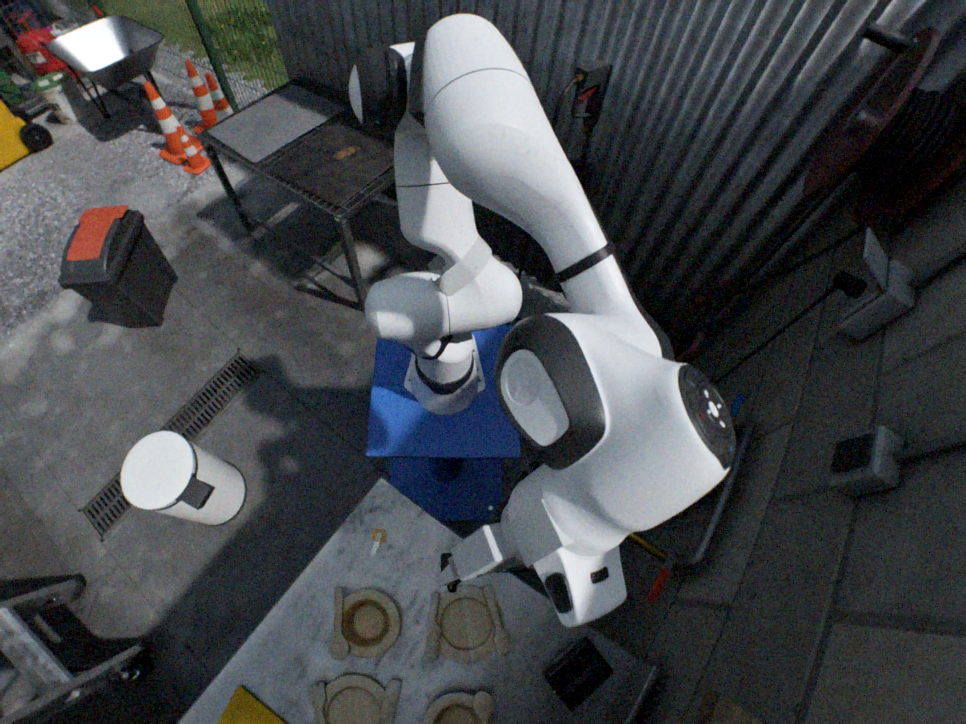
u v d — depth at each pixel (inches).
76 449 62.81
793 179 40.12
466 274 24.52
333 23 60.81
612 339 11.39
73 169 97.39
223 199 92.33
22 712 33.47
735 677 18.94
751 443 34.36
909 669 11.80
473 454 36.13
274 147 64.51
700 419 9.01
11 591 51.58
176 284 80.15
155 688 48.14
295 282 81.54
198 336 74.72
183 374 70.88
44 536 55.80
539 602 27.69
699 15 34.60
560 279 16.08
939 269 21.09
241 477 62.41
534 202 14.68
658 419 9.40
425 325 25.57
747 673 18.40
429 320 25.42
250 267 82.91
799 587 18.99
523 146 12.93
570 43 44.11
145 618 52.17
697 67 38.14
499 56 13.01
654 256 60.30
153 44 88.15
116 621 51.52
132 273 66.35
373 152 64.33
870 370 23.66
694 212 50.50
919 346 20.31
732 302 56.60
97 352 71.79
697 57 37.25
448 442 36.51
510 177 13.66
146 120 108.50
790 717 14.66
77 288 59.65
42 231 86.34
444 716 23.76
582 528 11.20
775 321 45.37
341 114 69.93
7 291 77.25
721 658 20.86
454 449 36.25
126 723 45.75
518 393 11.80
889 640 13.07
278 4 63.93
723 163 43.62
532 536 12.11
